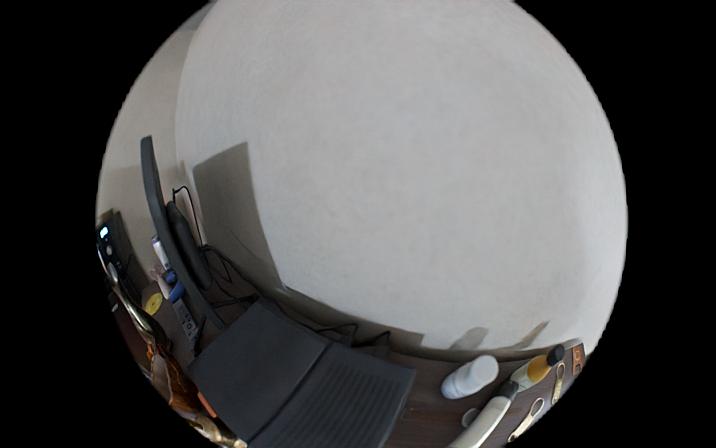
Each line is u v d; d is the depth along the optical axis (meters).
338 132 0.157
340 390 0.134
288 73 0.144
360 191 0.175
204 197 0.422
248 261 0.396
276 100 0.167
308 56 0.126
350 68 0.122
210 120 0.253
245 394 0.095
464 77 0.088
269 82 0.158
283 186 0.218
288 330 0.215
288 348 0.185
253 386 0.113
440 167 0.134
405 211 0.164
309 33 0.108
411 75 0.107
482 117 0.098
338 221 0.202
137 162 0.282
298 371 0.154
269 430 0.056
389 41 0.094
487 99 0.088
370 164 0.159
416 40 0.085
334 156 0.170
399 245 0.182
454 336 0.206
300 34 0.111
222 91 0.200
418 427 0.093
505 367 0.138
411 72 0.105
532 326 0.135
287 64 0.138
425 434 0.077
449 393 0.126
